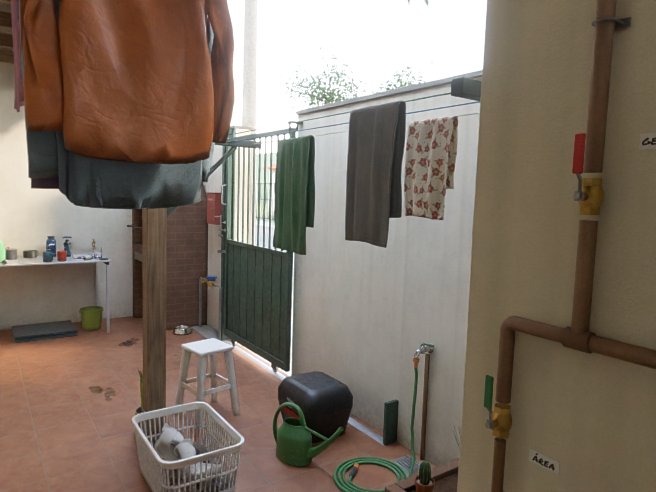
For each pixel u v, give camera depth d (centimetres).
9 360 412.3
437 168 177.1
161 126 130.8
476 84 127.2
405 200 191.2
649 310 90.4
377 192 157.0
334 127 339.4
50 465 259.8
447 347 262.7
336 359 345.0
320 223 356.5
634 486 93.3
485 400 109.9
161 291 271.8
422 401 278.7
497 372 112.5
